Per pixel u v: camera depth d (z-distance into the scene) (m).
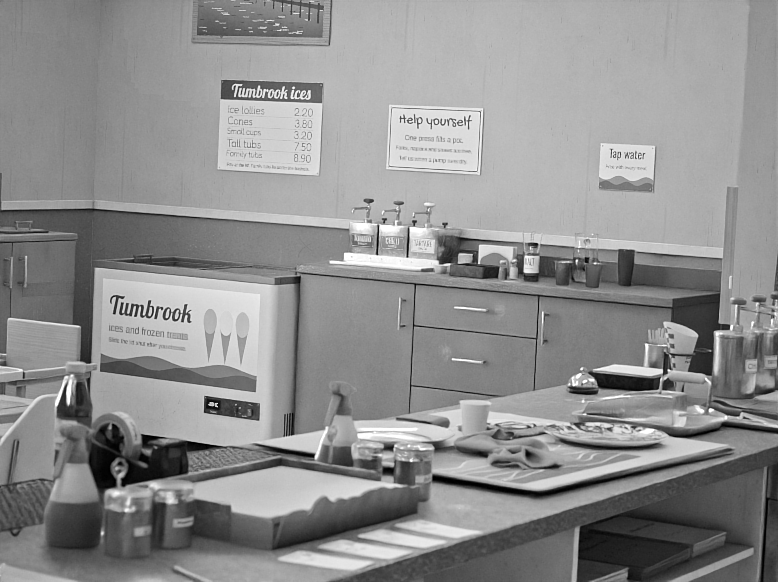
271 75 9.671
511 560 3.805
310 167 9.568
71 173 10.125
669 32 8.577
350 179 9.460
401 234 9.039
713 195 8.505
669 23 8.575
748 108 6.663
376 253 9.118
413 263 9.003
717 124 8.481
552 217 8.910
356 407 8.868
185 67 9.940
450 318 8.595
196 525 3.234
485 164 9.076
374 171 9.388
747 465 4.365
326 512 3.251
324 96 9.516
